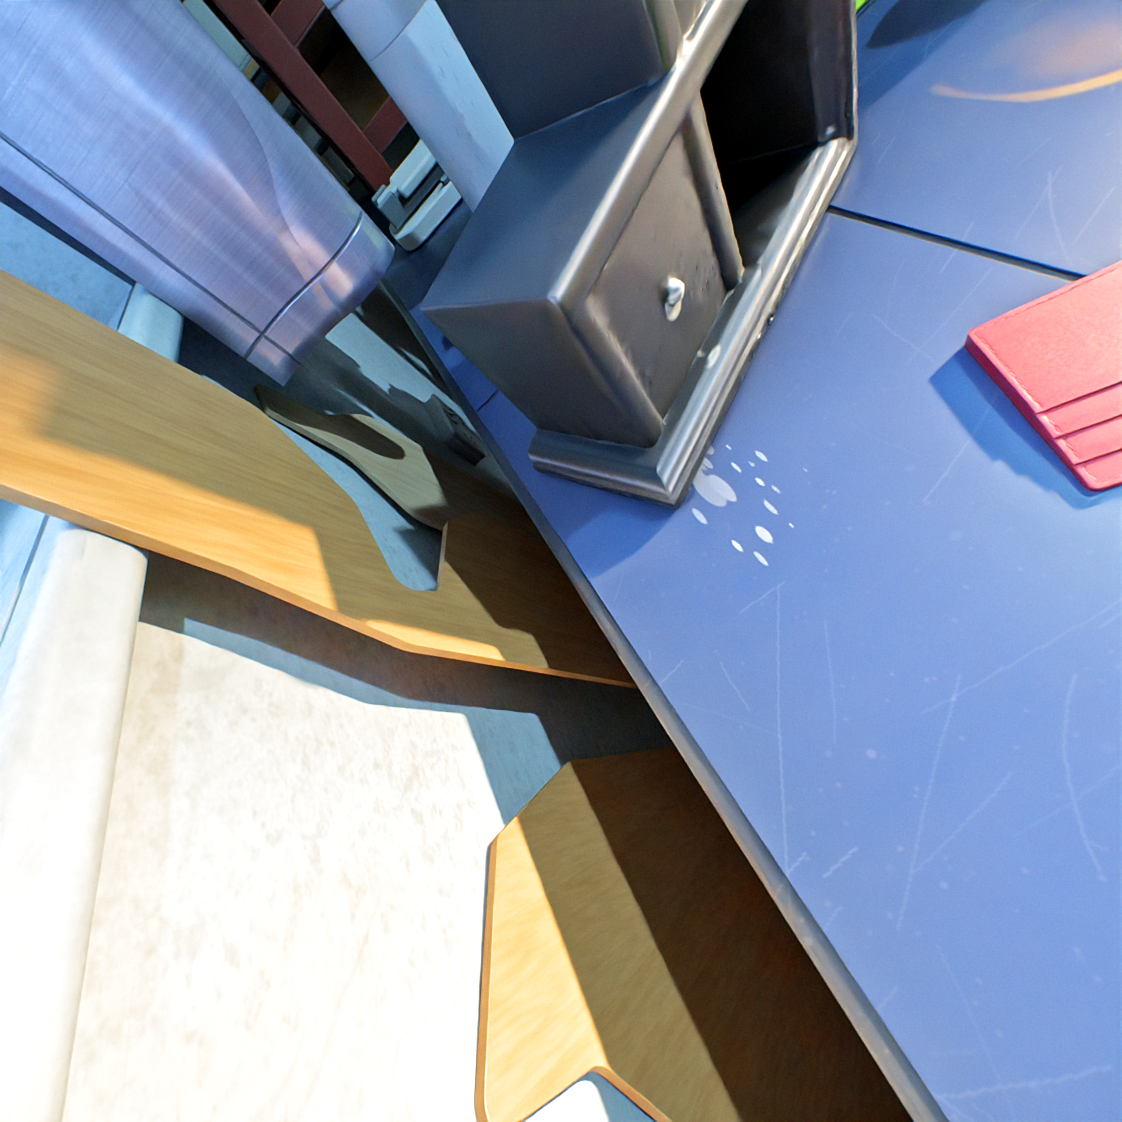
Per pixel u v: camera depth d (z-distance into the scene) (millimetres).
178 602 201
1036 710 140
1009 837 133
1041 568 150
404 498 437
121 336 232
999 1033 122
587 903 249
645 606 220
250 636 218
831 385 210
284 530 219
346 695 239
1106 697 133
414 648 232
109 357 214
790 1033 292
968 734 146
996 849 134
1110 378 152
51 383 179
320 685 230
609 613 231
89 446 171
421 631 242
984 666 149
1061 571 147
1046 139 197
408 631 234
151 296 295
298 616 251
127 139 248
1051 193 189
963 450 173
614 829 312
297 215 293
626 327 186
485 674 364
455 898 207
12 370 170
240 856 155
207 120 253
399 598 248
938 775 146
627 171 157
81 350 204
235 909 145
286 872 163
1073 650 140
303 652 236
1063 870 126
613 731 490
